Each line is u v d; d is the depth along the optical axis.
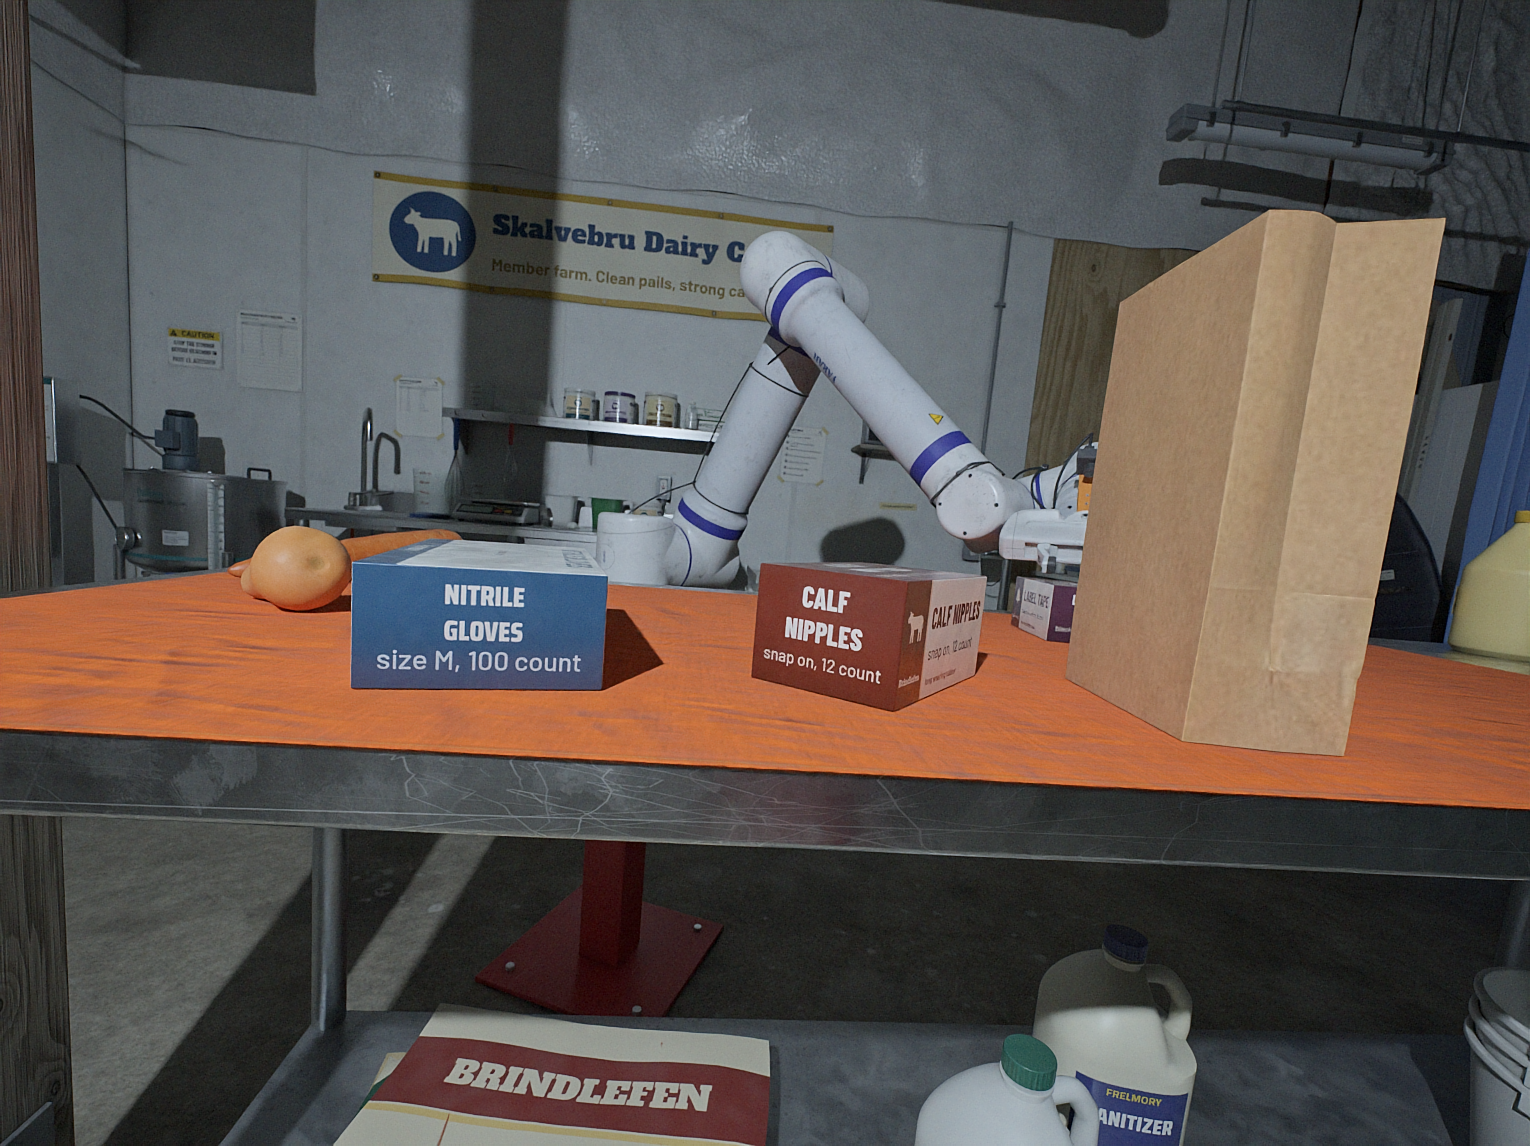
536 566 0.385
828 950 1.608
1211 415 0.373
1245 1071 0.989
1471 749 0.409
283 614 0.520
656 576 1.372
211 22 2.993
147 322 3.187
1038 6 3.267
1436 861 0.315
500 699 0.346
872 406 1.038
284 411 3.280
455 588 0.347
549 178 3.234
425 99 3.115
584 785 0.281
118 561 2.681
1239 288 0.360
